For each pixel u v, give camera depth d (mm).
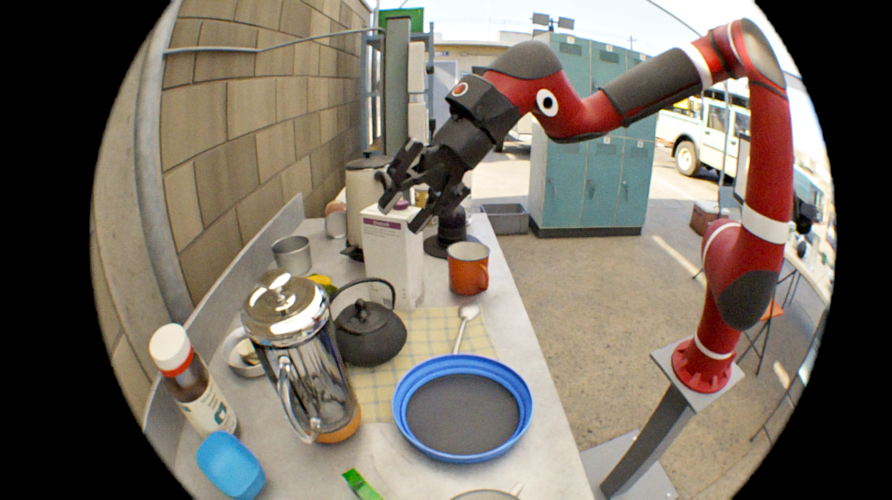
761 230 312
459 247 729
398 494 300
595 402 1431
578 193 2966
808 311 1557
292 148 1373
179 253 579
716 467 808
